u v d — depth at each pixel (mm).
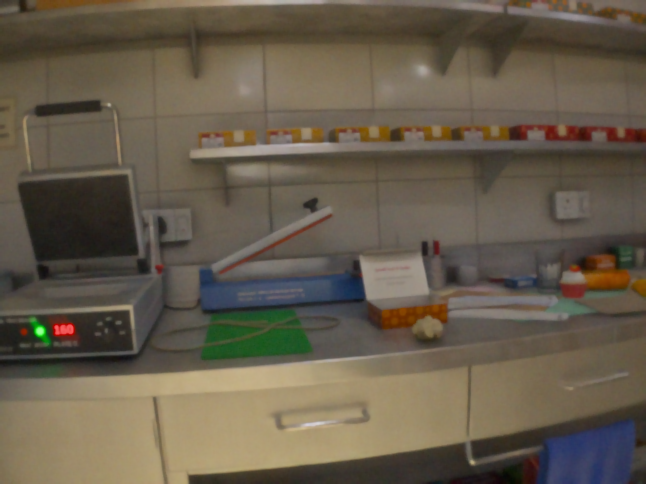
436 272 1513
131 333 943
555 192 1638
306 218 1394
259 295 1364
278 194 1538
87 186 1113
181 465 914
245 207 1527
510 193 1647
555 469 1018
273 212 1540
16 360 948
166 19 1295
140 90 1458
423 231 1612
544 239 1678
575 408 1030
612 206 1712
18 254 1436
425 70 1578
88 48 1430
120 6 1191
